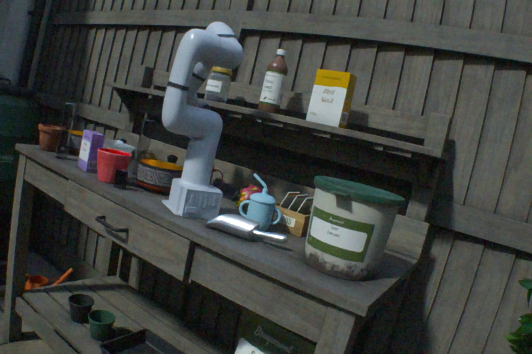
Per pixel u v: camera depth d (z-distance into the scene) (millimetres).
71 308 1416
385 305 1188
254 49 1620
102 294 1711
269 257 868
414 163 1149
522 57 1074
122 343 1344
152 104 1747
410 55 1292
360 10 1393
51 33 2504
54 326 1373
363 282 832
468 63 1190
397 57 1309
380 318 1194
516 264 1088
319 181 856
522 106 1099
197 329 1632
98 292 1718
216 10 1709
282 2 1561
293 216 1117
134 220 1043
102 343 1270
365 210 801
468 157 1176
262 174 1427
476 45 1148
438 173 1161
